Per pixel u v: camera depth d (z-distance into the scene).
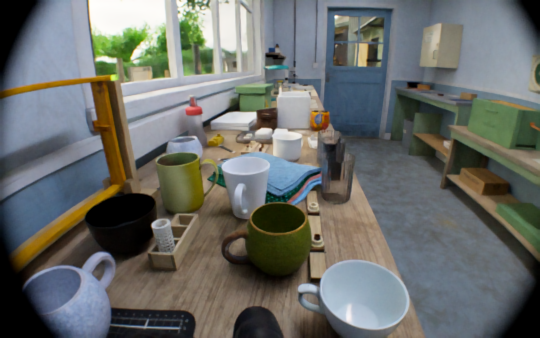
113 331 0.249
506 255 1.488
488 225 1.825
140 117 0.721
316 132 1.104
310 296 0.310
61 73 0.445
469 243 1.643
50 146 0.432
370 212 0.494
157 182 0.627
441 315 1.138
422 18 3.477
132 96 0.746
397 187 2.499
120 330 0.252
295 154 0.747
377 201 2.242
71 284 0.257
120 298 0.297
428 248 1.626
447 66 2.836
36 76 0.389
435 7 3.271
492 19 2.134
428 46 3.031
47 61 0.409
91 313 0.208
